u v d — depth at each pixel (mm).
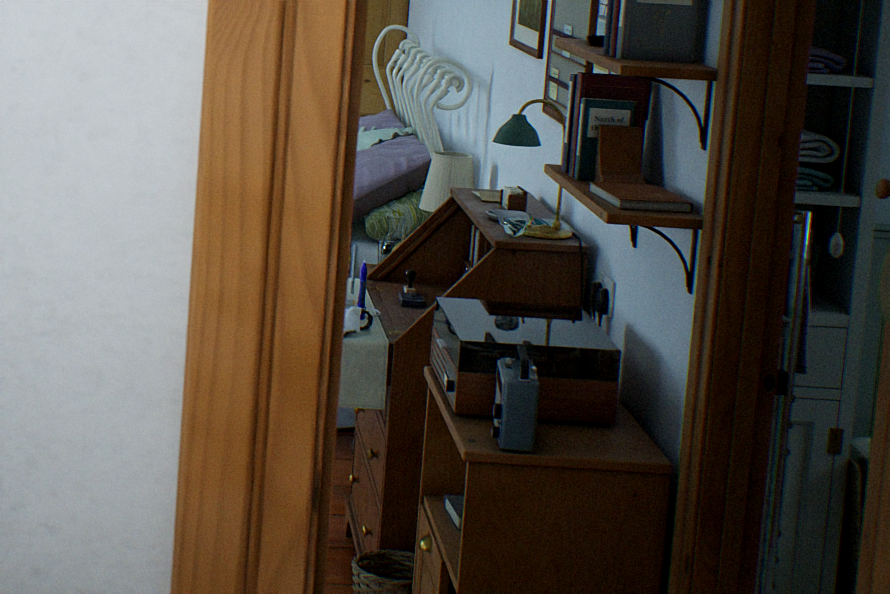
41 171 1165
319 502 1235
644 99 4030
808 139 4434
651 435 3925
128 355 1178
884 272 2297
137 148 1163
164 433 1184
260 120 1137
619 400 4097
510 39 5886
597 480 3656
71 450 1186
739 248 3478
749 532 3542
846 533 4495
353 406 4601
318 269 1158
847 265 4502
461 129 6921
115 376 1180
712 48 3648
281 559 1181
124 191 1166
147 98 1159
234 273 1148
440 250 5323
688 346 3685
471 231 5315
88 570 1195
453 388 3907
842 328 4423
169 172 1164
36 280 1174
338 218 1166
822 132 4689
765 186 3451
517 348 3804
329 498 1234
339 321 1220
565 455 3656
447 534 4046
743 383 3496
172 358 1178
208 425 1160
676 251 3682
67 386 1181
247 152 1139
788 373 3668
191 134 1161
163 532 1191
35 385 1181
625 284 4236
